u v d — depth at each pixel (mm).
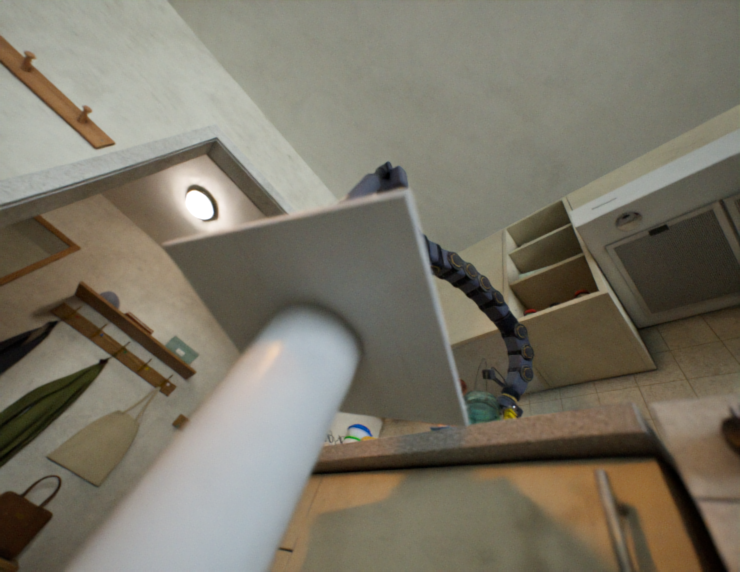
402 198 268
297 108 1878
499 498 419
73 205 2721
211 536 210
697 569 277
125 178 1262
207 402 291
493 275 1308
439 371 380
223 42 1795
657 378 926
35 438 2056
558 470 397
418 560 431
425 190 1921
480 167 1745
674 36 1256
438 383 394
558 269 1100
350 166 1985
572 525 350
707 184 793
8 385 2069
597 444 372
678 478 363
